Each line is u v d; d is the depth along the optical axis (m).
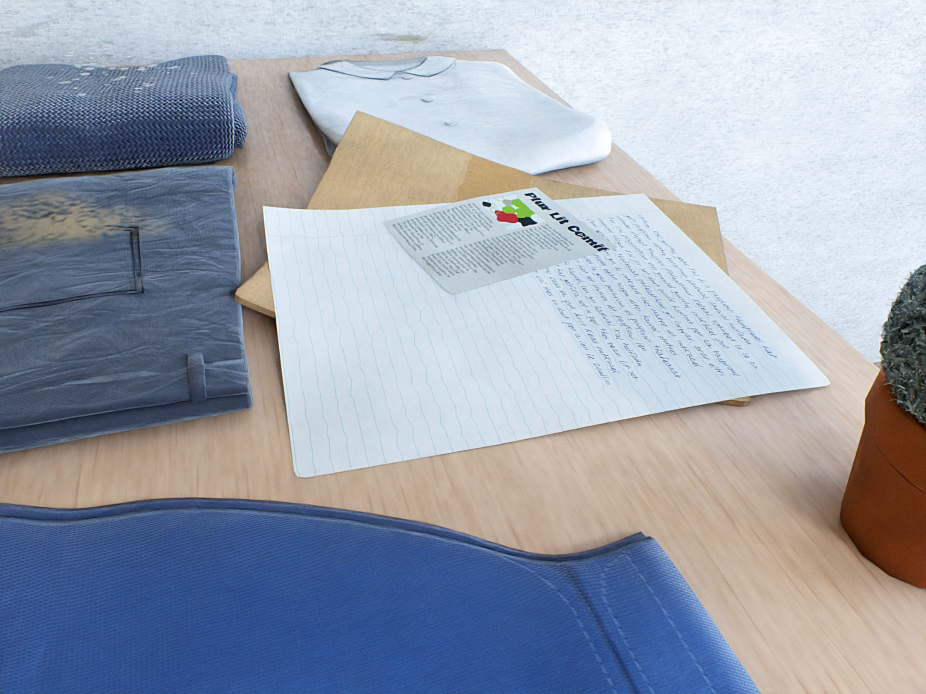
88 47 0.691
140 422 0.300
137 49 0.705
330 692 0.216
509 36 0.812
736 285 0.421
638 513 0.288
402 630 0.233
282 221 0.435
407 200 0.469
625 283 0.417
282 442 0.309
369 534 0.264
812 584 0.266
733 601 0.259
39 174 0.499
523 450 0.313
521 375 0.346
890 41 0.981
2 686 0.212
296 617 0.234
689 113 0.957
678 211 0.494
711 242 0.461
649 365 0.358
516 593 0.245
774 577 0.267
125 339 0.332
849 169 1.118
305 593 0.241
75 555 0.250
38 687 0.212
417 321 0.376
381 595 0.242
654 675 0.221
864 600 0.261
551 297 0.400
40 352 0.320
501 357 0.356
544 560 0.264
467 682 0.221
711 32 0.888
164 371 0.315
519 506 0.288
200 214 0.429
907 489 0.241
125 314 0.349
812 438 0.328
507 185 0.499
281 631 0.230
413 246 0.435
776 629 0.251
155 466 0.295
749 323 0.391
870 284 1.330
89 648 0.222
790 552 0.277
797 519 0.290
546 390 0.339
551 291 0.405
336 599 0.240
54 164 0.479
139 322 0.344
